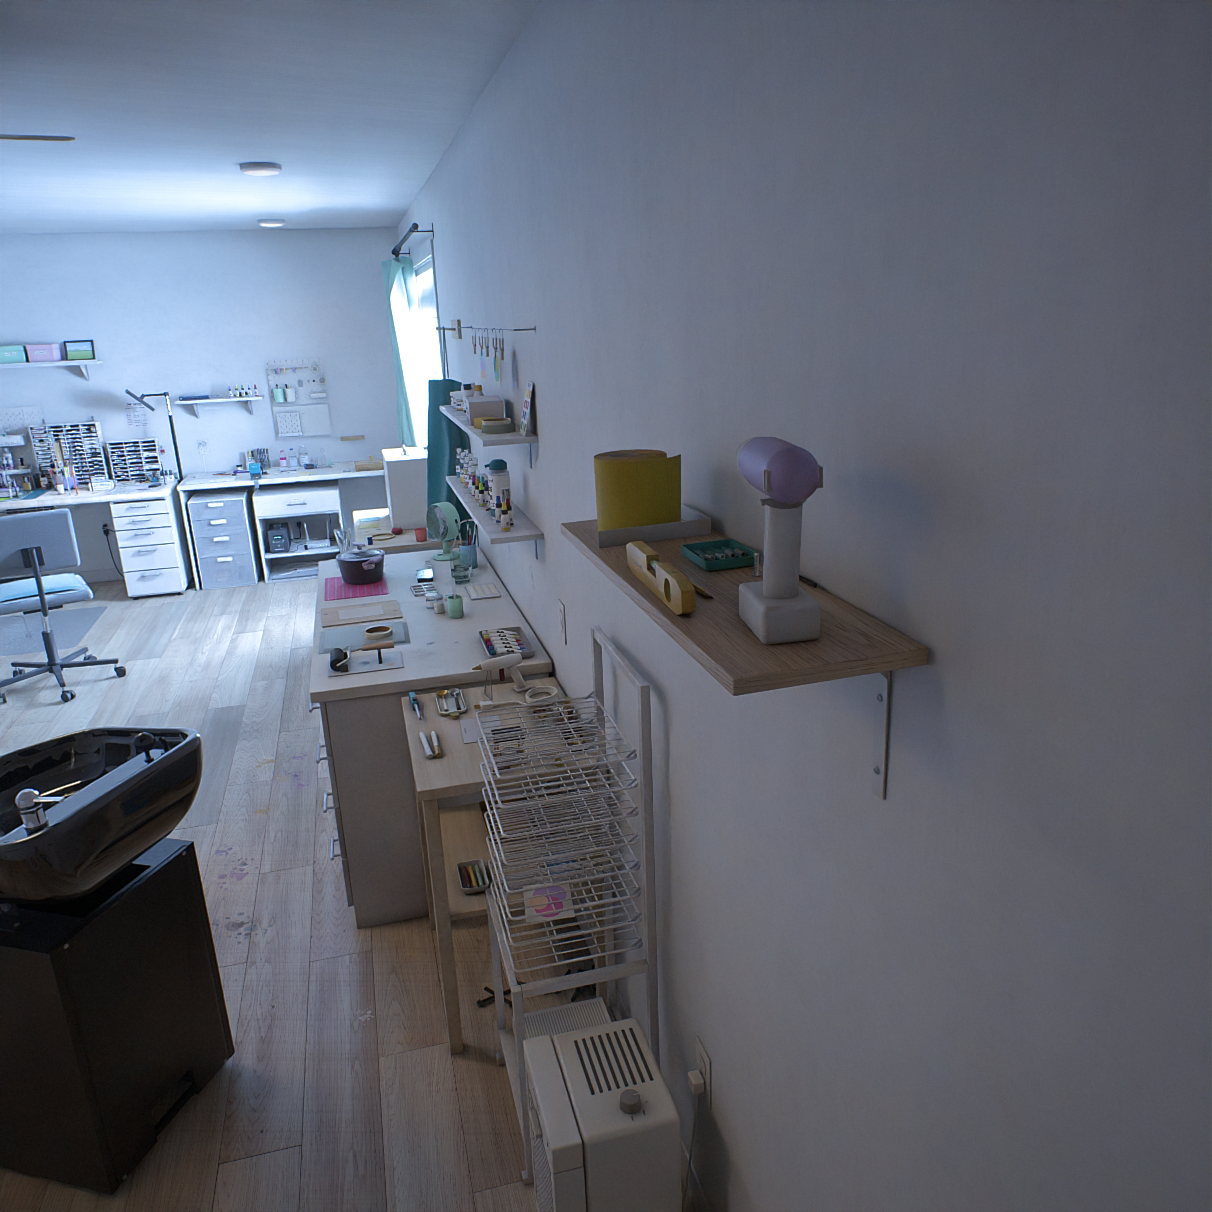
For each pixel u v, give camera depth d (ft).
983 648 2.726
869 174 3.009
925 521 2.932
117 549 23.426
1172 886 2.156
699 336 4.587
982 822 2.828
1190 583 2.014
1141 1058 2.312
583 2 5.809
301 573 22.992
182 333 22.422
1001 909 2.787
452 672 9.141
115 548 23.407
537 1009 8.439
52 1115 6.602
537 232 7.831
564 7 6.238
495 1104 7.441
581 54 5.982
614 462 4.430
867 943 3.630
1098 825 2.361
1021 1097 2.799
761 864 4.605
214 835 11.565
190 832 11.654
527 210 8.113
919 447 2.917
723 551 4.203
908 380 2.932
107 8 6.603
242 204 17.500
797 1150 4.583
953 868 3.005
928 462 2.881
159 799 6.641
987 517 2.640
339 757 9.084
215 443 23.301
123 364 22.292
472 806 9.305
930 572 2.938
